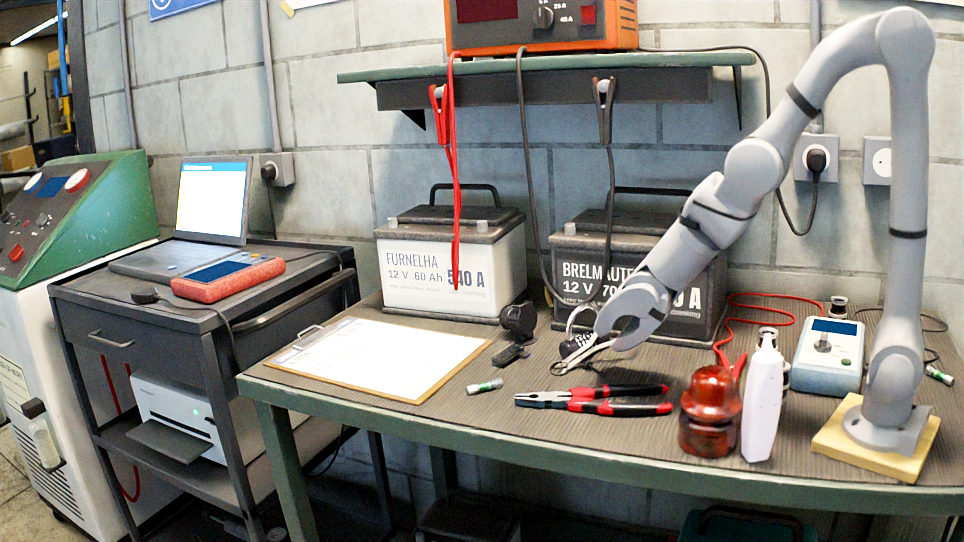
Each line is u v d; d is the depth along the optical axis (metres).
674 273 0.766
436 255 1.133
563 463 0.760
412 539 1.264
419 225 1.180
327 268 1.324
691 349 0.978
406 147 1.428
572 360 0.976
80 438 1.431
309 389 0.932
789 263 1.143
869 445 0.638
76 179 1.504
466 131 1.354
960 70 0.898
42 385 1.333
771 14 1.029
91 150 1.974
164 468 1.284
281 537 1.501
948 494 0.557
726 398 0.689
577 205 1.296
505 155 1.332
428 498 1.727
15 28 5.585
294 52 1.486
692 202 0.719
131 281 1.306
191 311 1.103
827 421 0.712
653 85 0.912
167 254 1.414
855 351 0.821
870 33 0.577
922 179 0.569
